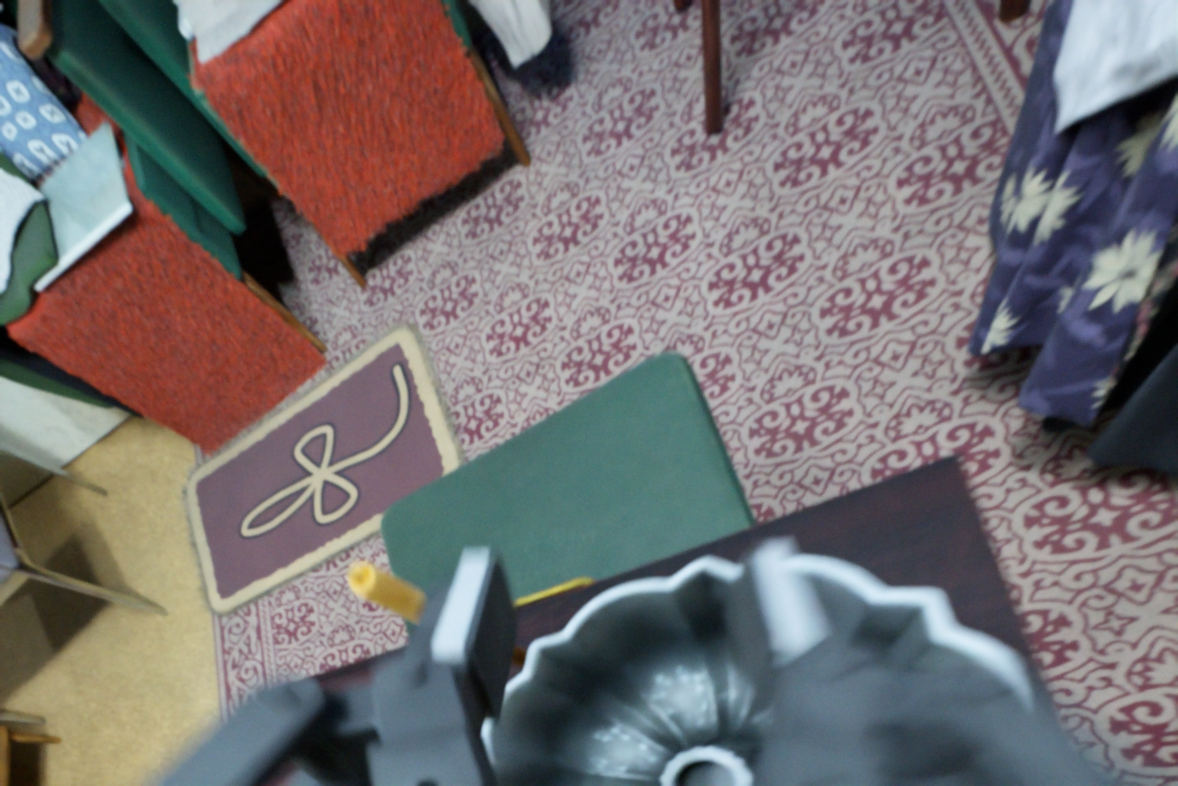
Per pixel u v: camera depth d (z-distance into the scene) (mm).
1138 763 726
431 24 1014
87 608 1771
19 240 1161
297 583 1411
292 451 1465
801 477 941
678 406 584
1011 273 654
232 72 1034
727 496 552
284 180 1186
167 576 1634
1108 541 768
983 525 302
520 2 1042
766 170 1037
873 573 320
